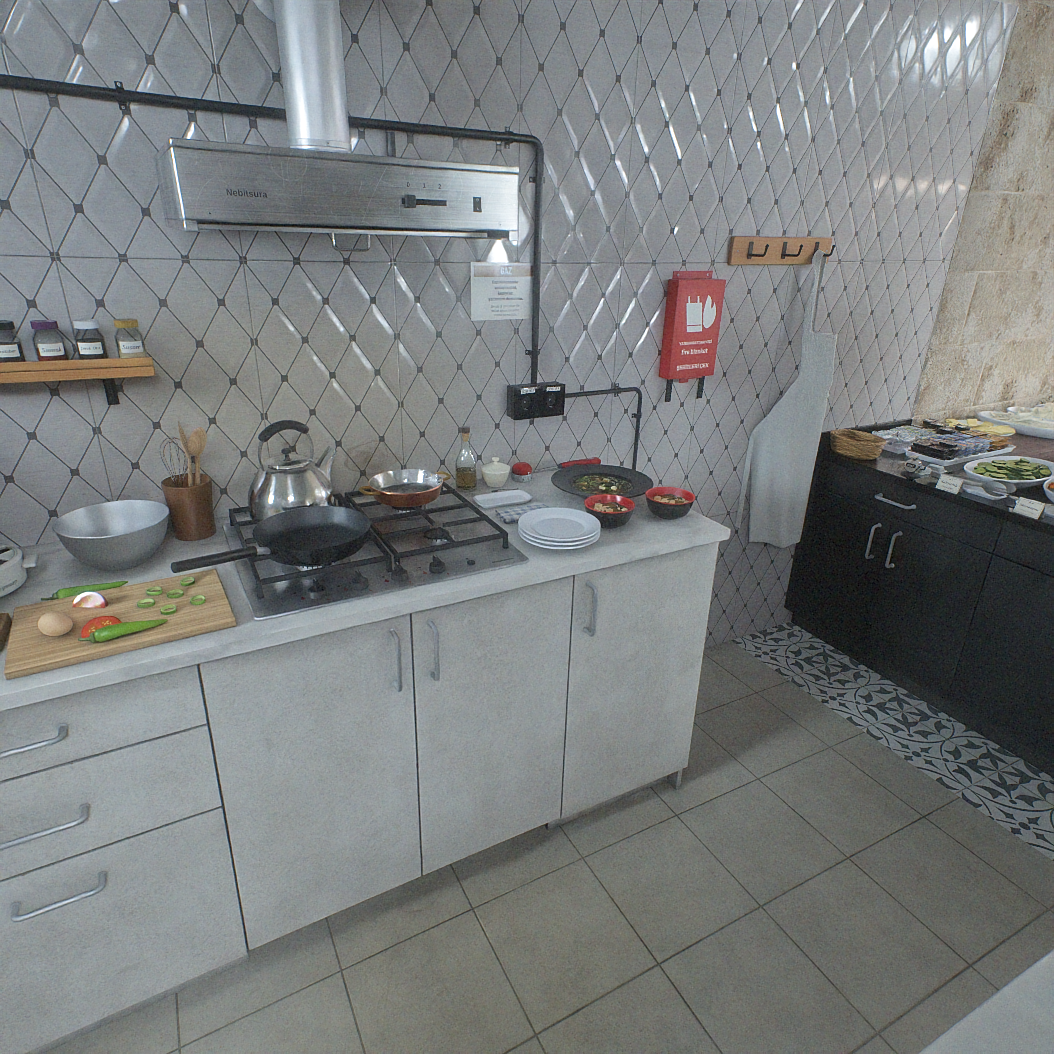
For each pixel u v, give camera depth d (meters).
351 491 1.827
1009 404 3.361
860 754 2.339
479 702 1.618
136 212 1.469
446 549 1.606
